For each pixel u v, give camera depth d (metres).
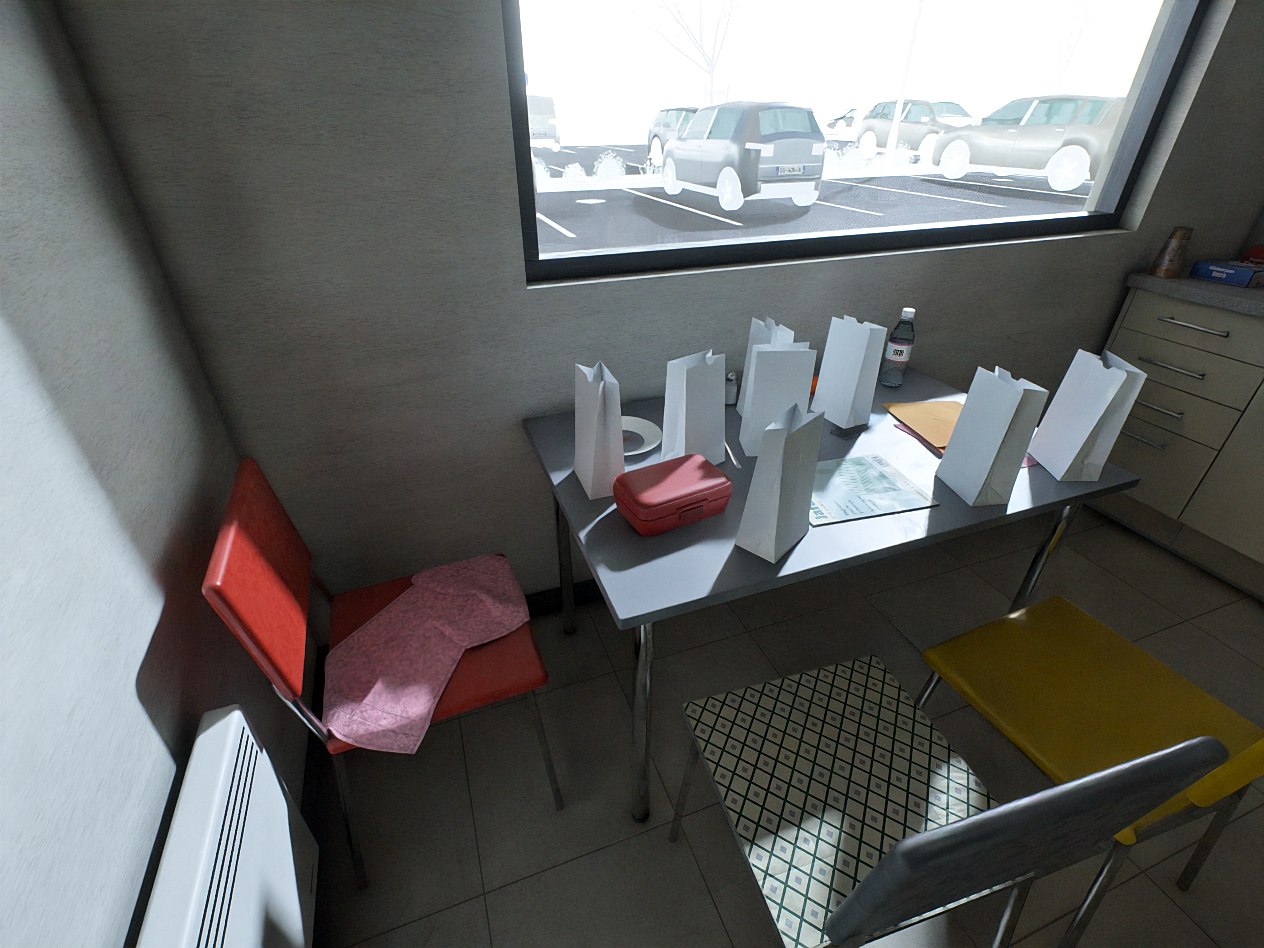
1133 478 1.256
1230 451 1.912
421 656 1.187
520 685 1.141
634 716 1.161
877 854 0.873
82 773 0.643
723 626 1.874
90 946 0.605
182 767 0.846
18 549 0.614
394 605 1.314
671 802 1.398
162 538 0.918
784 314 1.664
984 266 1.831
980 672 1.155
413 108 1.133
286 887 0.930
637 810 1.333
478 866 1.282
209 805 0.762
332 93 1.081
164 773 0.798
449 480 1.561
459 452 1.530
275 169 1.107
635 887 1.246
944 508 1.165
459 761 1.489
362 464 1.456
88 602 0.710
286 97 1.061
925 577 2.065
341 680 1.141
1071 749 1.016
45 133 0.815
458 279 1.317
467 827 1.352
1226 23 1.688
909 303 1.801
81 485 0.741
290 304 1.227
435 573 1.398
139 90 0.992
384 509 1.538
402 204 1.207
